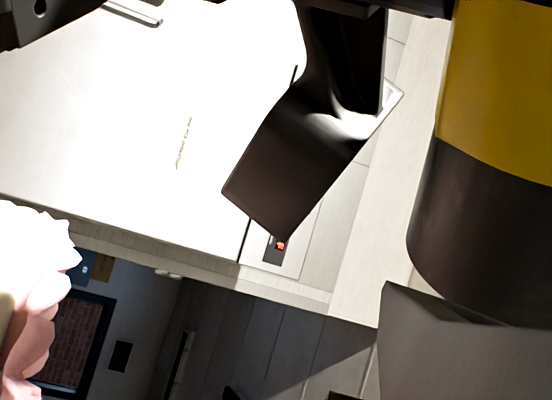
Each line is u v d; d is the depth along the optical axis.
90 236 2.669
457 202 0.154
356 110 0.186
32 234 0.227
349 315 3.040
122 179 2.061
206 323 5.890
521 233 0.144
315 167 0.180
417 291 0.088
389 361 0.063
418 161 3.137
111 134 2.048
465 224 0.153
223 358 5.202
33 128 1.976
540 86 0.128
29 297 0.202
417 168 3.136
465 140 0.145
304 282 2.963
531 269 0.146
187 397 5.747
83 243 2.661
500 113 0.136
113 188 2.053
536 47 0.126
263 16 2.878
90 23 2.021
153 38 2.082
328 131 0.178
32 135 1.976
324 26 0.175
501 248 0.148
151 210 2.091
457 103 0.145
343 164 0.177
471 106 0.141
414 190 3.133
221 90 2.154
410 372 0.053
